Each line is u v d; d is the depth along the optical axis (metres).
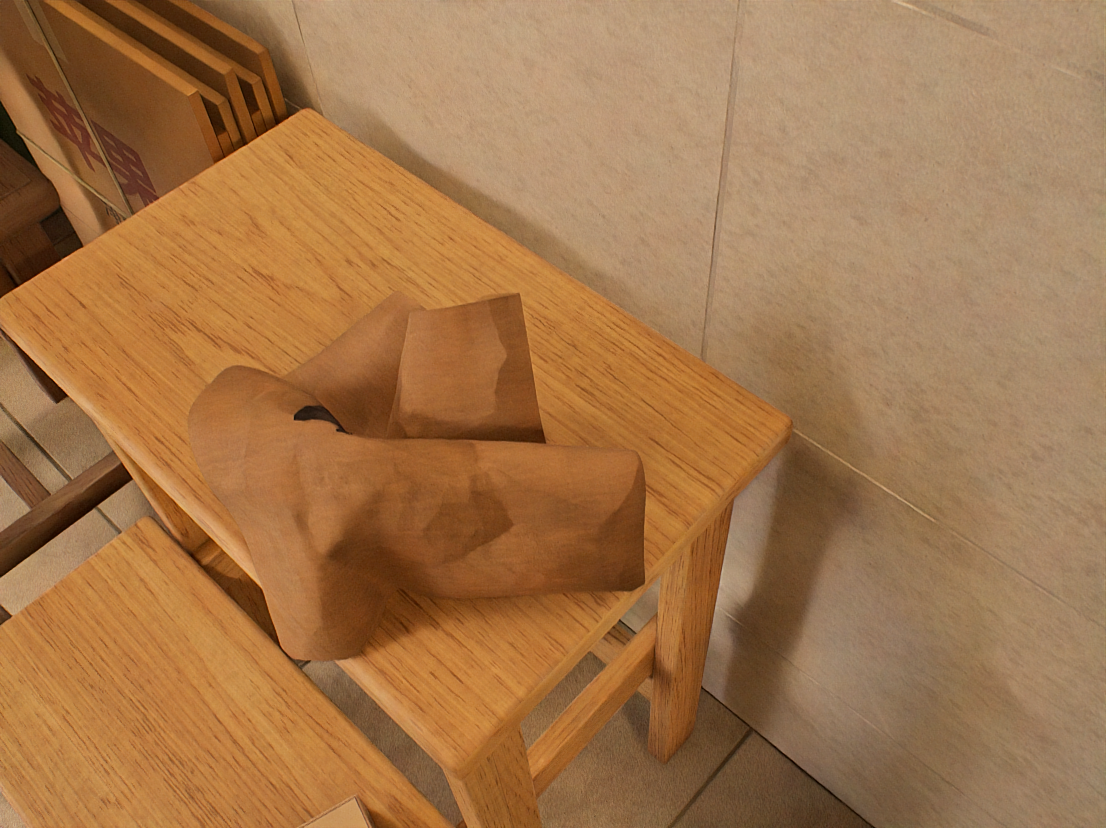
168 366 0.538
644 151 0.496
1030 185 0.360
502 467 0.397
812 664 0.716
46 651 0.696
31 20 0.778
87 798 0.636
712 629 0.801
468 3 0.521
